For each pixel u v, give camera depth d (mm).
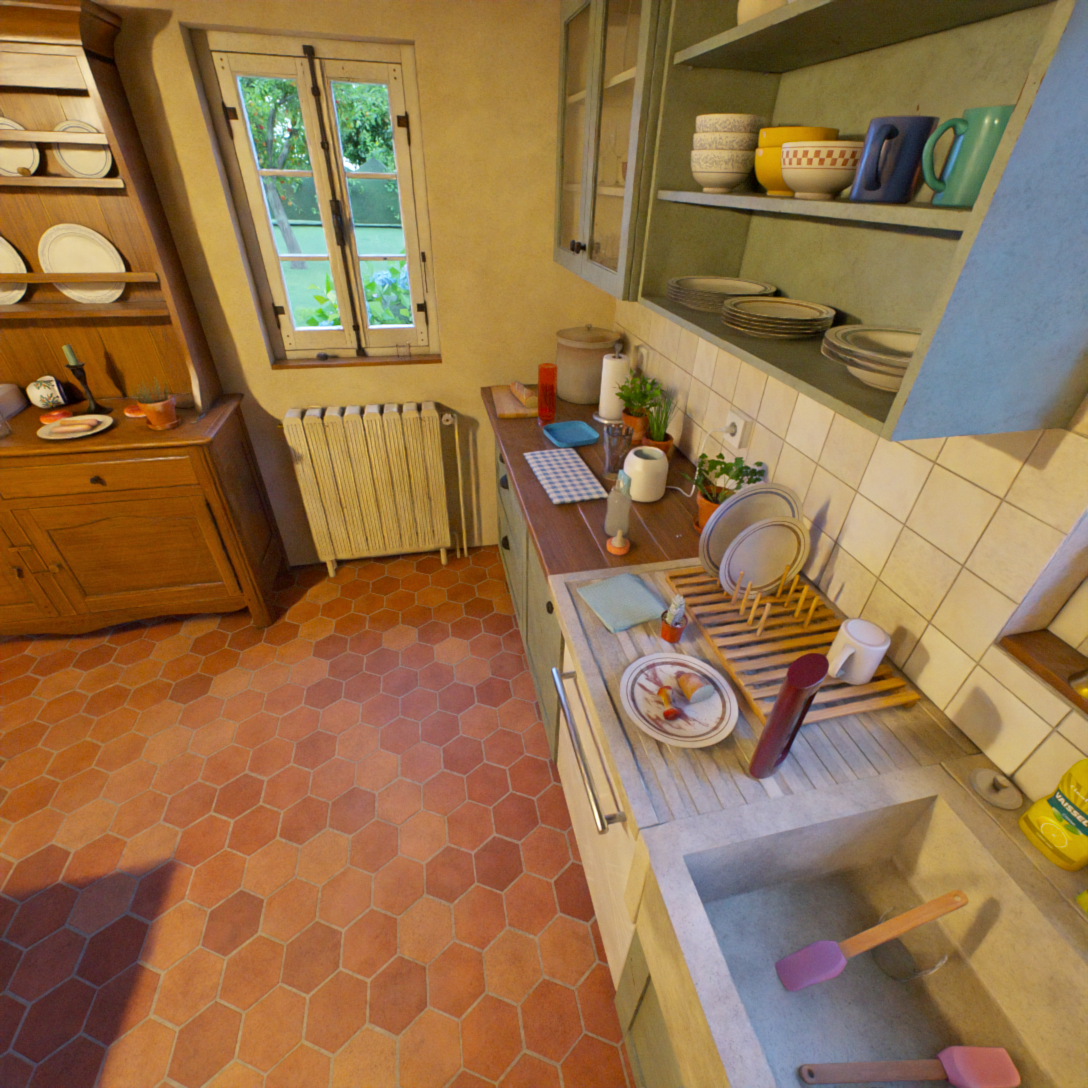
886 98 924
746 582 1147
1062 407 705
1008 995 745
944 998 763
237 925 1421
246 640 2280
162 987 1310
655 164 1214
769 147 973
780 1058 706
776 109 1194
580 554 1336
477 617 2433
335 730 1923
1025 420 703
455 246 2076
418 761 1830
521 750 1875
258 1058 1210
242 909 1452
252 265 2040
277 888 1497
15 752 1821
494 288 2191
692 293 1184
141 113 1679
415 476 2436
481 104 1850
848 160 804
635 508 1529
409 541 2625
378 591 2567
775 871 850
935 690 964
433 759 1838
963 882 798
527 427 2004
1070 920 687
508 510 2235
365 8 1658
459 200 1994
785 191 1014
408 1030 1255
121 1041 1228
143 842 1589
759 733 912
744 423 1417
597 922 1447
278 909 1454
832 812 798
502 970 1355
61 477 1808
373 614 2433
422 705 2023
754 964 790
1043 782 799
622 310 2247
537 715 2000
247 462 2269
